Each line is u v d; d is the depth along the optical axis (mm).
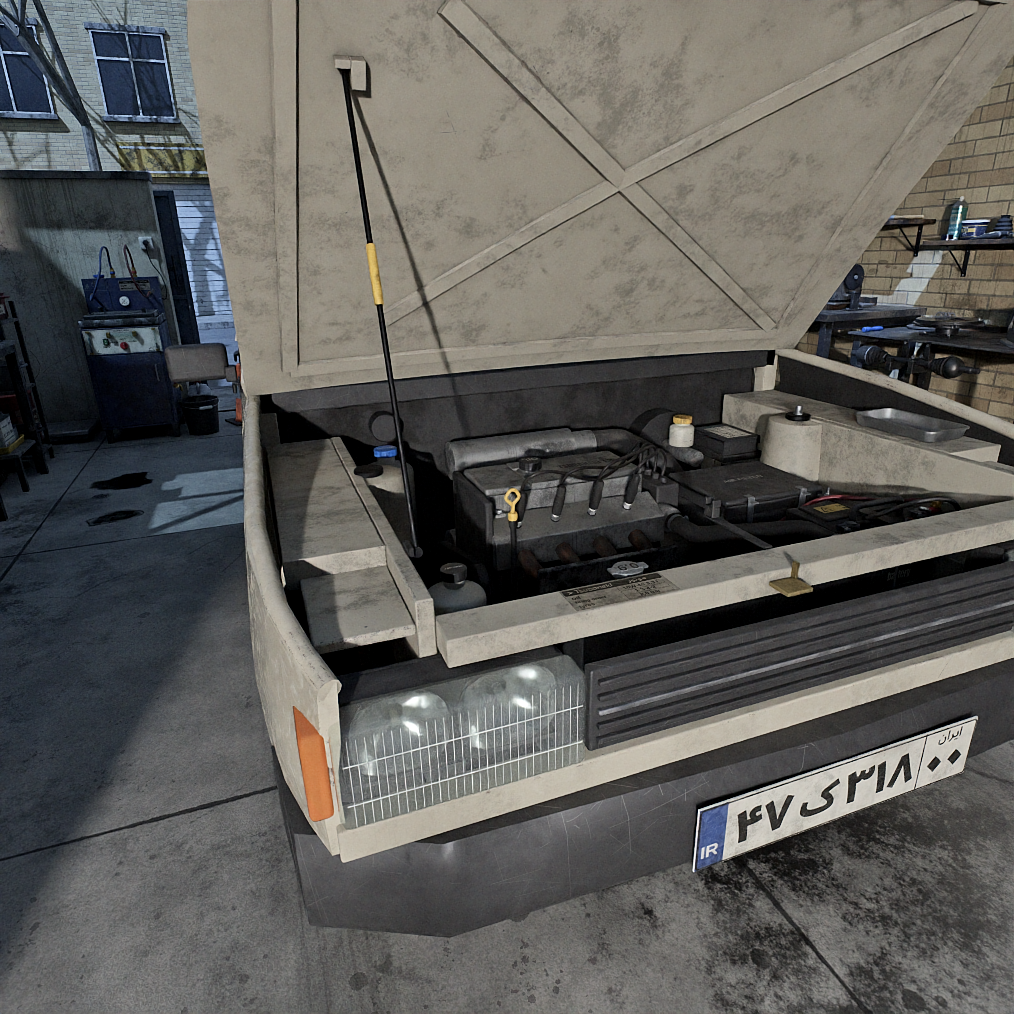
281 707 856
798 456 1687
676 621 1071
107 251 4773
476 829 850
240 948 1263
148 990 1195
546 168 1271
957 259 3304
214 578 2734
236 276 1254
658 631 1065
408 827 822
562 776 884
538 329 1637
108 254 4797
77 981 1213
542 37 1060
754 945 1243
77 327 4962
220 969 1227
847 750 995
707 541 1396
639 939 1260
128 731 1856
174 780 1676
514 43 1055
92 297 4624
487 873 849
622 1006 1149
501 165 1236
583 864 897
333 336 1452
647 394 1981
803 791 974
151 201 4874
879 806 1542
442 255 1370
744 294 1730
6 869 1442
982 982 1171
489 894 862
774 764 962
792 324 1894
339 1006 1161
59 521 3386
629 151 1291
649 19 1084
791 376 2013
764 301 1785
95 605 2545
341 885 855
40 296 4826
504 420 1850
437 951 1248
